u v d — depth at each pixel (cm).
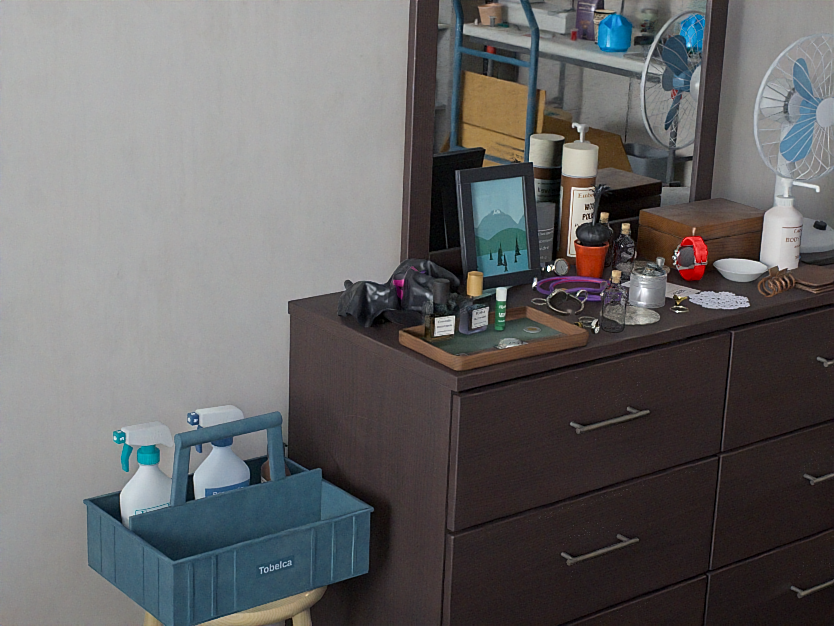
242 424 269.5
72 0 257.8
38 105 258.8
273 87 284.1
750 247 327.9
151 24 267.0
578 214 318.9
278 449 275.6
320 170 294.5
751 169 364.3
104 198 269.9
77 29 259.5
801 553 328.9
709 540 310.0
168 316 283.1
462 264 302.2
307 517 283.4
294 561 266.7
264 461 292.2
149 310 280.5
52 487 277.9
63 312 270.7
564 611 290.4
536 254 310.0
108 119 266.7
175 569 252.9
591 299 300.8
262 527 278.1
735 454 308.2
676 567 306.2
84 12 259.5
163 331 283.3
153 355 283.3
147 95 269.9
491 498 272.3
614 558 294.9
